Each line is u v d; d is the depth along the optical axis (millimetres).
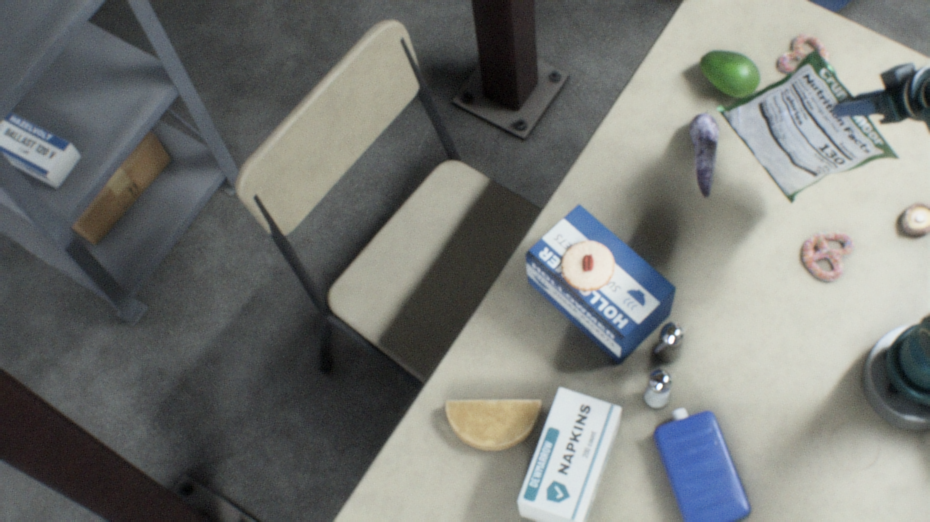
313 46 2935
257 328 2658
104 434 2592
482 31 2561
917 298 1781
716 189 1879
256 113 2875
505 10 2430
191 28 2989
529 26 2574
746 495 1690
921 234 1808
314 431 2556
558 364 1790
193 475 2540
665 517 1689
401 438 1766
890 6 2847
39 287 2744
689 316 1802
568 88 2829
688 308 1807
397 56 1985
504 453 1745
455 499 1724
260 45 2950
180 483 2523
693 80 1958
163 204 2686
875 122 1902
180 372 2633
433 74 2875
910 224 1810
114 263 2639
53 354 2675
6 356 2683
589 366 1785
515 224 2189
